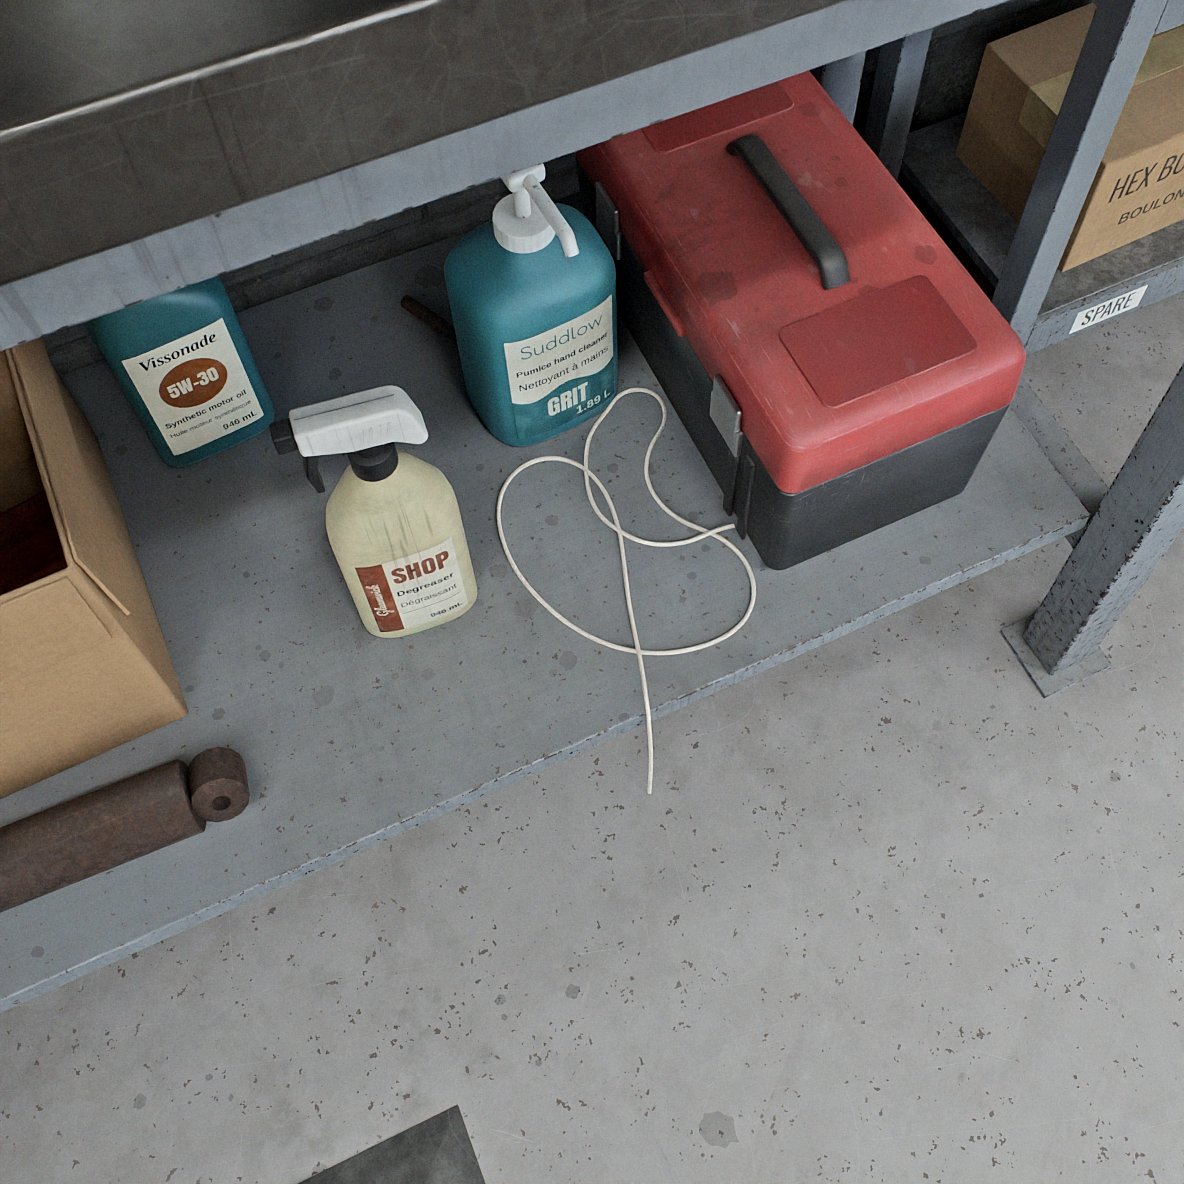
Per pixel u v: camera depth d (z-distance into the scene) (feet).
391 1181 3.193
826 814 3.676
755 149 3.103
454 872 3.618
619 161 3.192
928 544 3.281
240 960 3.508
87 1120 3.309
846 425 2.764
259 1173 3.235
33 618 2.495
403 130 1.020
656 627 3.180
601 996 3.435
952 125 4.552
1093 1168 3.192
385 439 2.574
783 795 3.709
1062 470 3.473
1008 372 2.869
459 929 3.536
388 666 3.144
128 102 0.897
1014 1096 3.281
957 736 3.788
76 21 0.932
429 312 3.668
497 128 1.247
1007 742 3.774
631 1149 3.241
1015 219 4.298
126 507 3.406
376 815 2.950
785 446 2.769
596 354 3.265
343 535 2.769
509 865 3.625
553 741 3.032
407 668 3.140
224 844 2.924
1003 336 2.865
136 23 0.929
